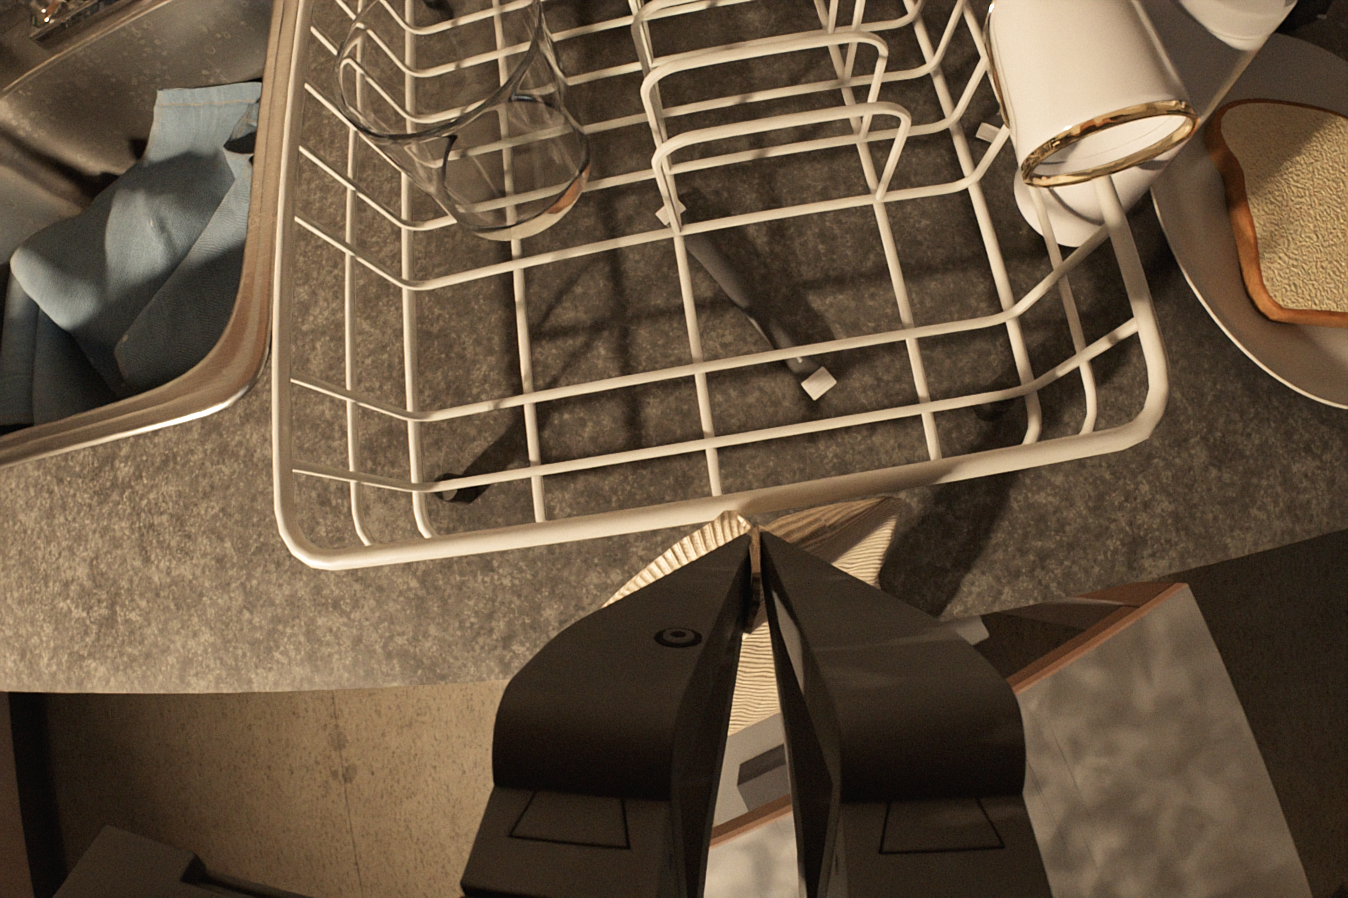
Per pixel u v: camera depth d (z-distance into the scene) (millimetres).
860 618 90
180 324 470
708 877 411
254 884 63
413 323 303
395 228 340
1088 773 384
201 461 337
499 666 295
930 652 77
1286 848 347
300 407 332
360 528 243
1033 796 388
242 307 346
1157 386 170
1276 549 1022
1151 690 386
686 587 107
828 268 302
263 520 325
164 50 457
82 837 1290
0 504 362
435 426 318
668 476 298
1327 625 979
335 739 1234
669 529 294
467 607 301
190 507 334
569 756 69
